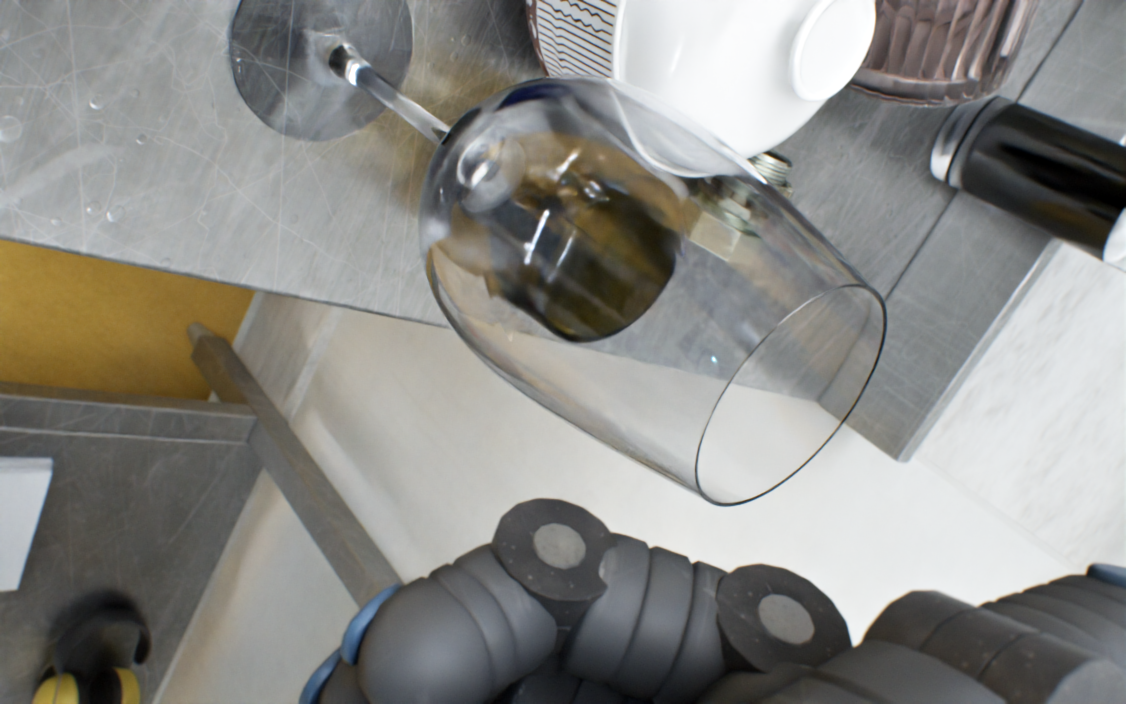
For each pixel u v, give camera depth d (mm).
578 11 320
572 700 159
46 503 1075
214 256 356
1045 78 660
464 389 1118
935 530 741
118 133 310
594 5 312
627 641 140
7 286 1176
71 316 1248
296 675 1270
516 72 394
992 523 714
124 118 308
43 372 1267
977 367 735
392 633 128
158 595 1256
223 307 1381
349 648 132
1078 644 116
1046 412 699
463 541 1089
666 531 907
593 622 140
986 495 719
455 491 1107
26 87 286
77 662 1234
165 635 1305
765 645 139
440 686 126
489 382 1091
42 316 1224
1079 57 647
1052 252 653
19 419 999
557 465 1008
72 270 1215
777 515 832
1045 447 696
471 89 385
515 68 392
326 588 1249
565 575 140
